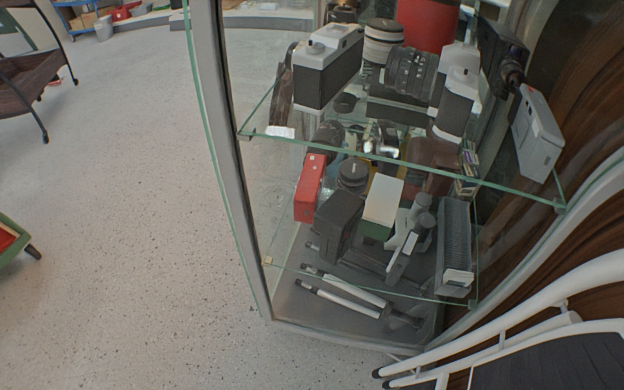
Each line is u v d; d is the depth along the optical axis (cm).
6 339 67.0
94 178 117.5
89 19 273.7
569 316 23.3
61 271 84.9
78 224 100.2
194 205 108.5
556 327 24.4
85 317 74.9
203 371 70.0
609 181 19.8
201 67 25.6
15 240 75.3
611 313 22.5
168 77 176.9
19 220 98.9
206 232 100.9
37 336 67.8
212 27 22.4
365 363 73.1
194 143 131.6
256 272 53.2
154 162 123.7
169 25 264.9
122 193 111.8
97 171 120.4
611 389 17.2
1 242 71.1
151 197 110.7
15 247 72.5
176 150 128.6
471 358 38.7
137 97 162.4
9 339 67.0
